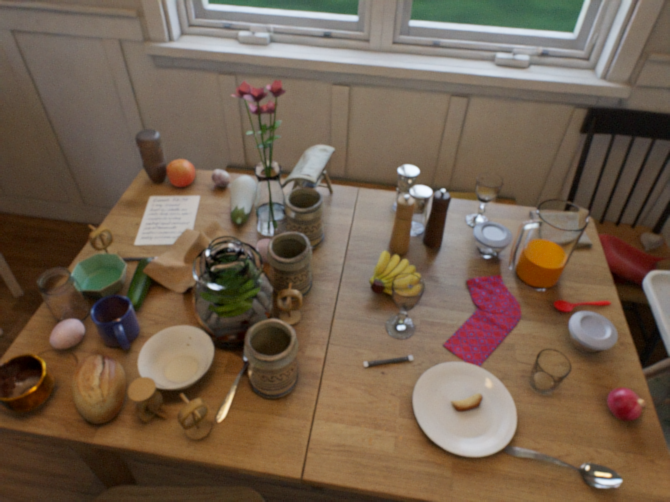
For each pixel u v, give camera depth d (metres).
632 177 1.891
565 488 0.926
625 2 1.529
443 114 1.835
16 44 1.903
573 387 1.077
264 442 0.976
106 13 1.745
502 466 0.953
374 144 1.968
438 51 1.752
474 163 1.957
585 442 0.990
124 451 0.972
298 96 1.877
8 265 2.315
